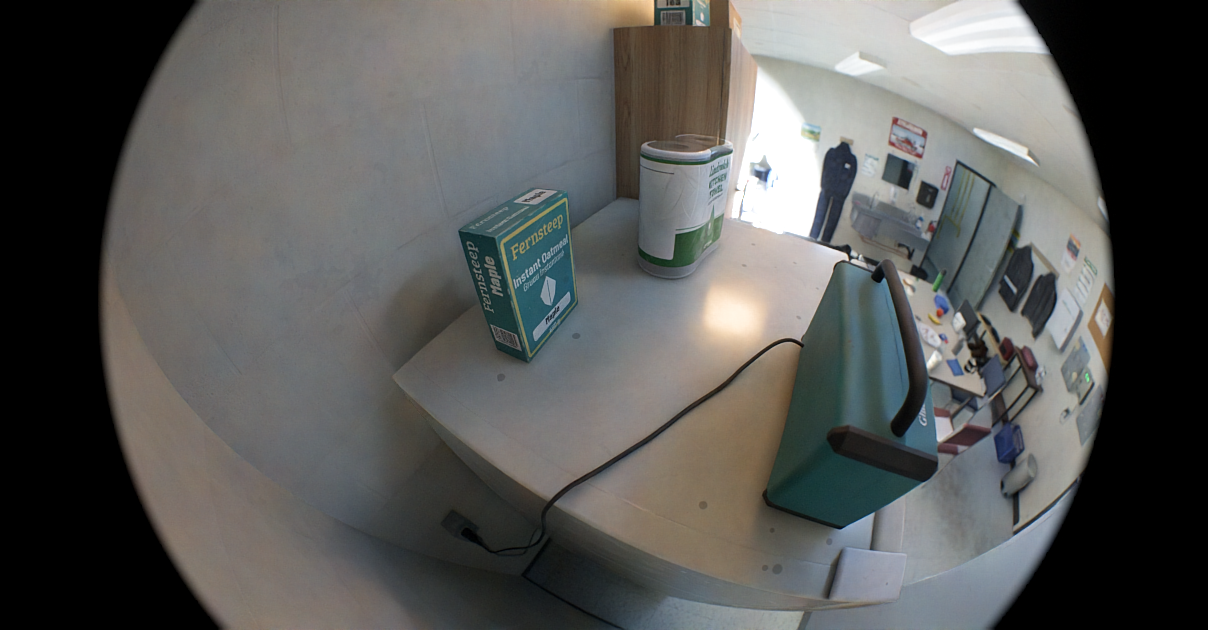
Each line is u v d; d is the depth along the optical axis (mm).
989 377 1124
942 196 2433
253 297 200
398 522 463
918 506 1128
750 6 1163
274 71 130
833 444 158
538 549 1298
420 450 510
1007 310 1549
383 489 427
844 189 3290
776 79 3030
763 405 342
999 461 918
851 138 2924
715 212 549
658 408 351
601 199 882
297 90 171
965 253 2567
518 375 393
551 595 1094
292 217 230
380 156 314
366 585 213
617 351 424
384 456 428
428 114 352
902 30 597
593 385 380
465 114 408
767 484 250
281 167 195
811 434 202
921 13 350
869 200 3209
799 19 1139
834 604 154
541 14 431
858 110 2648
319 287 288
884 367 186
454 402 356
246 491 134
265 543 103
